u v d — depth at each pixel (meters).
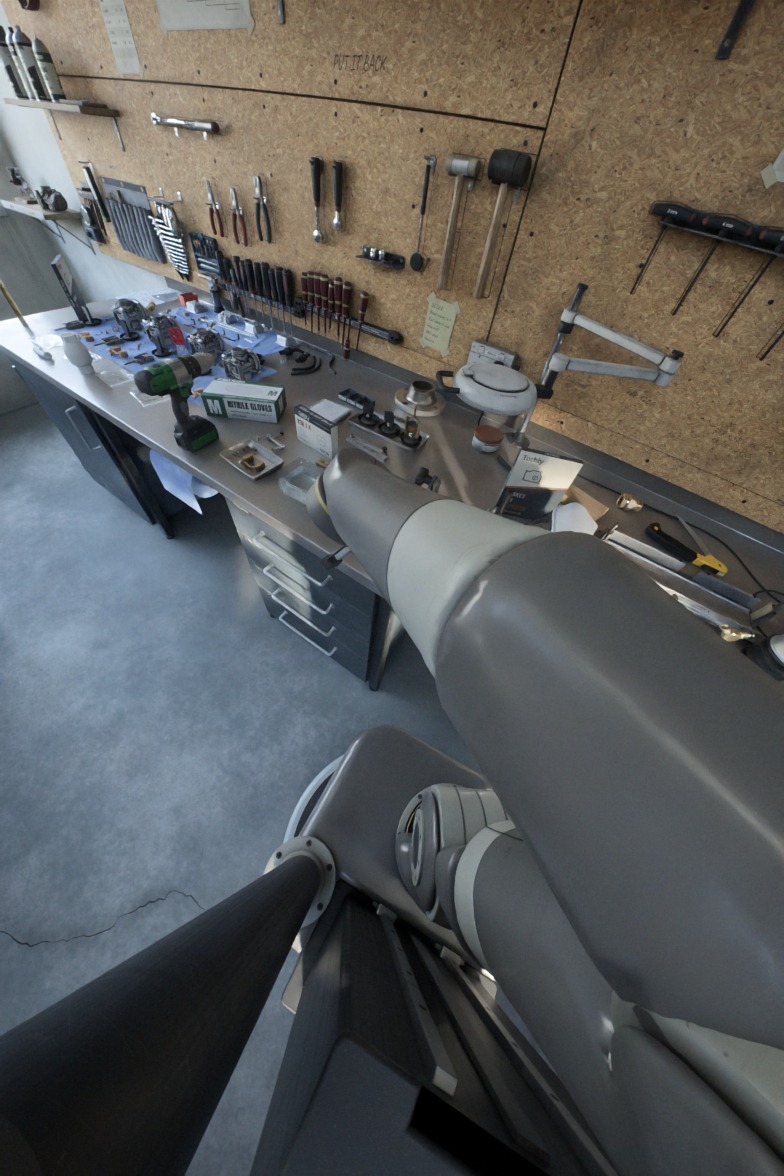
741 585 0.887
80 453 1.689
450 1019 0.222
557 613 0.089
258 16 0.853
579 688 0.078
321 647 1.416
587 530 0.645
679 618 0.086
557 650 0.084
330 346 1.441
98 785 1.154
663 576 0.842
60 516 1.847
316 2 0.780
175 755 1.243
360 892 0.424
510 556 0.105
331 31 0.802
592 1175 0.136
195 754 1.254
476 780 0.500
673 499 1.082
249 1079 0.814
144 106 1.179
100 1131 0.050
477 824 0.336
